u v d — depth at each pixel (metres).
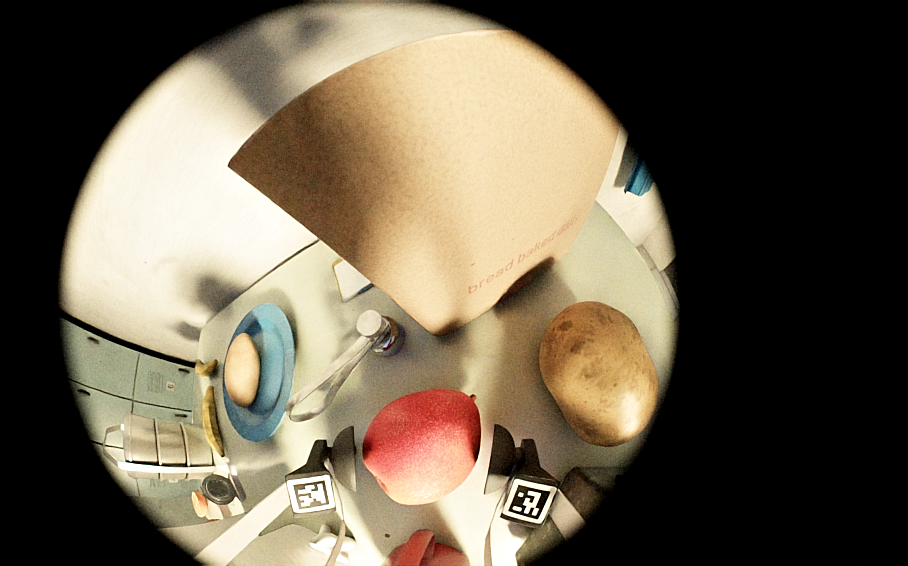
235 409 0.238
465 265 0.072
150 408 0.575
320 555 0.088
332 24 0.058
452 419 0.084
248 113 0.131
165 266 0.292
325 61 0.098
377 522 0.109
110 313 0.358
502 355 0.128
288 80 0.110
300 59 0.090
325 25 0.058
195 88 0.073
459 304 0.106
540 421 0.093
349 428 0.094
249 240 0.305
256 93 0.112
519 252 0.080
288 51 0.078
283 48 0.073
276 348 0.251
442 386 0.143
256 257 0.346
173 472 0.157
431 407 0.091
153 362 0.701
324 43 0.078
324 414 0.182
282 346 0.240
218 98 0.099
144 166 0.116
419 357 0.162
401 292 0.074
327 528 0.114
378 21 0.057
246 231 0.286
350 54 0.094
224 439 0.251
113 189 0.104
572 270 0.115
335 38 0.074
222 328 0.389
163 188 0.162
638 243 0.365
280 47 0.071
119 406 0.397
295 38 0.066
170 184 0.163
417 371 0.158
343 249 0.050
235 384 0.208
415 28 0.063
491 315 0.144
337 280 0.237
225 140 0.149
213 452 0.257
